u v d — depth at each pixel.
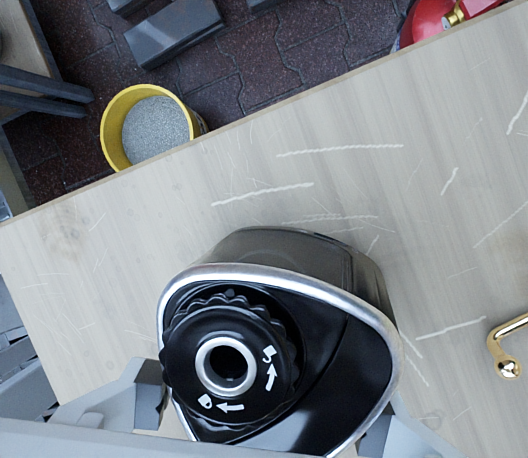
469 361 0.192
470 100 0.176
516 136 0.175
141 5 1.062
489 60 0.172
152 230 0.211
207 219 0.205
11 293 0.233
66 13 1.116
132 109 0.983
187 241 0.209
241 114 1.072
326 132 0.189
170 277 0.214
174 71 1.087
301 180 0.194
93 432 0.103
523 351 0.187
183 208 0.207
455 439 0.199
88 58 1.125
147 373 0.142
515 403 0.192
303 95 0.189
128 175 0.209
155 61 1.051
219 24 1.018
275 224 0.199
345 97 0.185
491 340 0.182
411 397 0.200
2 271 0.232
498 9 0.171
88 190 0.215
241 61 1.052
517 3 0.168
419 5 0.620
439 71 0.176
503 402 0.192
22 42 0.985
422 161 0.183
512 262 0.183
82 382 0.233
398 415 0.137
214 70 1.068
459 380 0.195
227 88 1.068
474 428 0.197
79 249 0.221
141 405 0.138
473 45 0.173
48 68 0.988
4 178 0.792
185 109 0.892
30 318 0.233
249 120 0.194
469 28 0.172
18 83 0.881
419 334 0.195
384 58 0.181
